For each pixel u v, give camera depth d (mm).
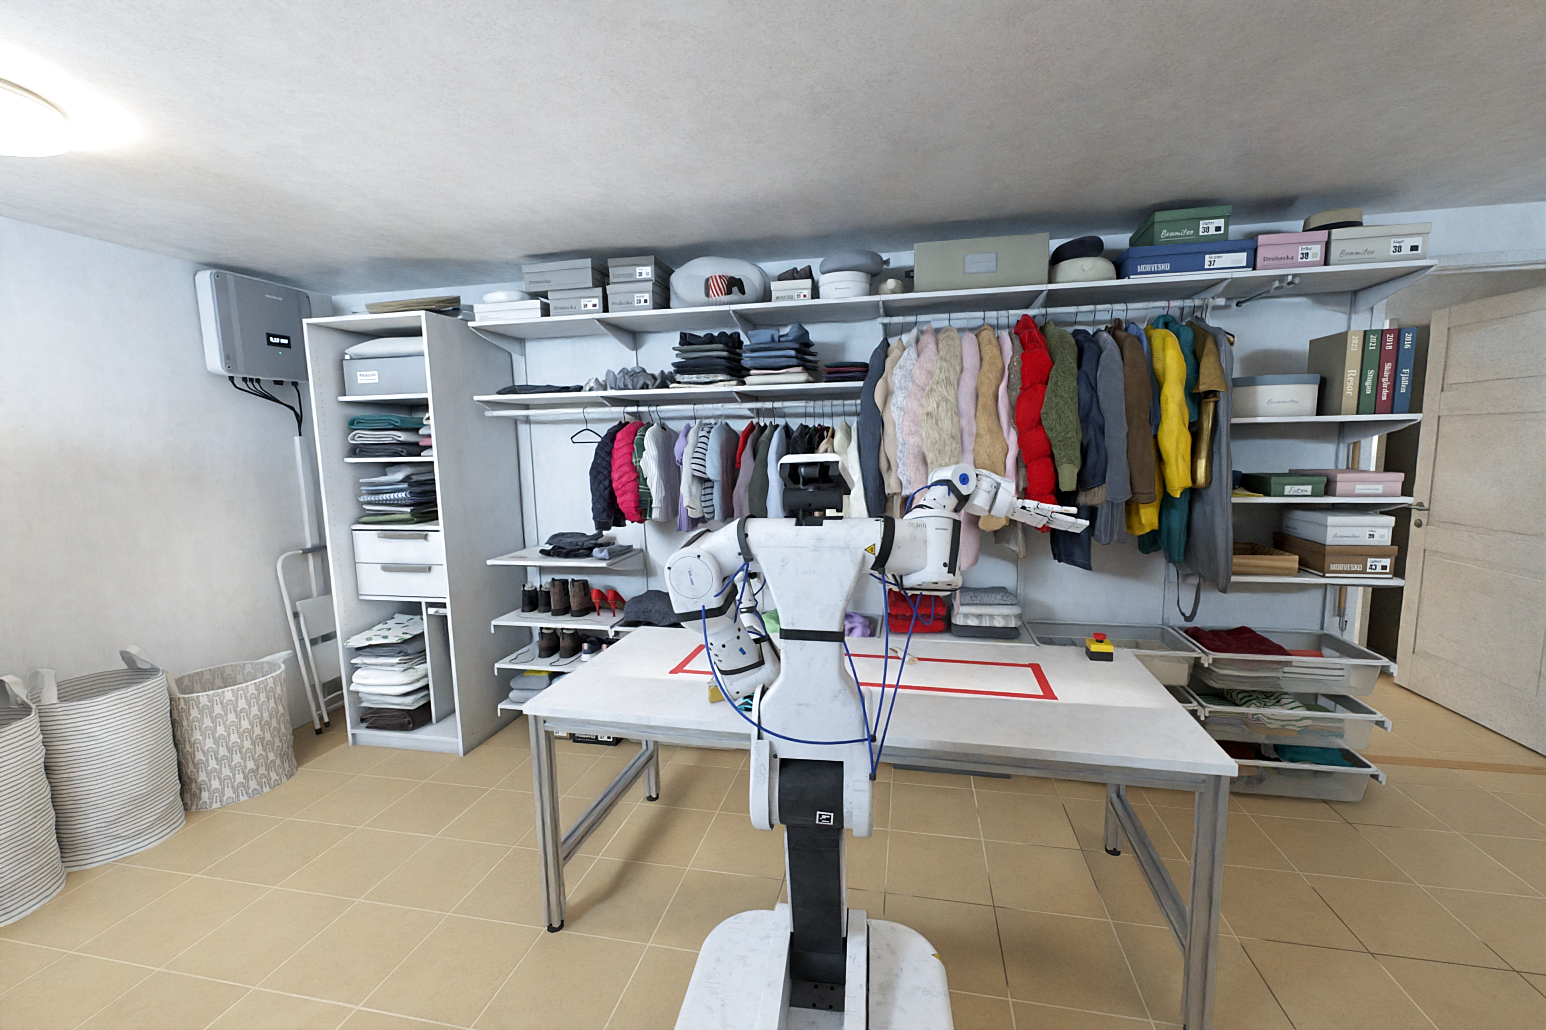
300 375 3147
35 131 1481
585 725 1782
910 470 2319
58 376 2369
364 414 3141
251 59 1353
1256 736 2514
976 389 2297
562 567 3403
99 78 1411
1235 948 1779
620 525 2809
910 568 1132
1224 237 2259
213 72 1397
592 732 1767
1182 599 2800
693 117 1633
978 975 1707
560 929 1896
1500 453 2969
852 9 1233
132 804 2291
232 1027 1598
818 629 1131
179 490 2762
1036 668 1994
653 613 2958
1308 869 2092
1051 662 2045
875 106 1597
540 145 1770
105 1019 1628
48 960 1821
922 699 1778
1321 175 2091
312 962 1795
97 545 2485
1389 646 3860
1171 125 1728
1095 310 2447
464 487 2959
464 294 3318
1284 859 2142
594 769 2824
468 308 3324
